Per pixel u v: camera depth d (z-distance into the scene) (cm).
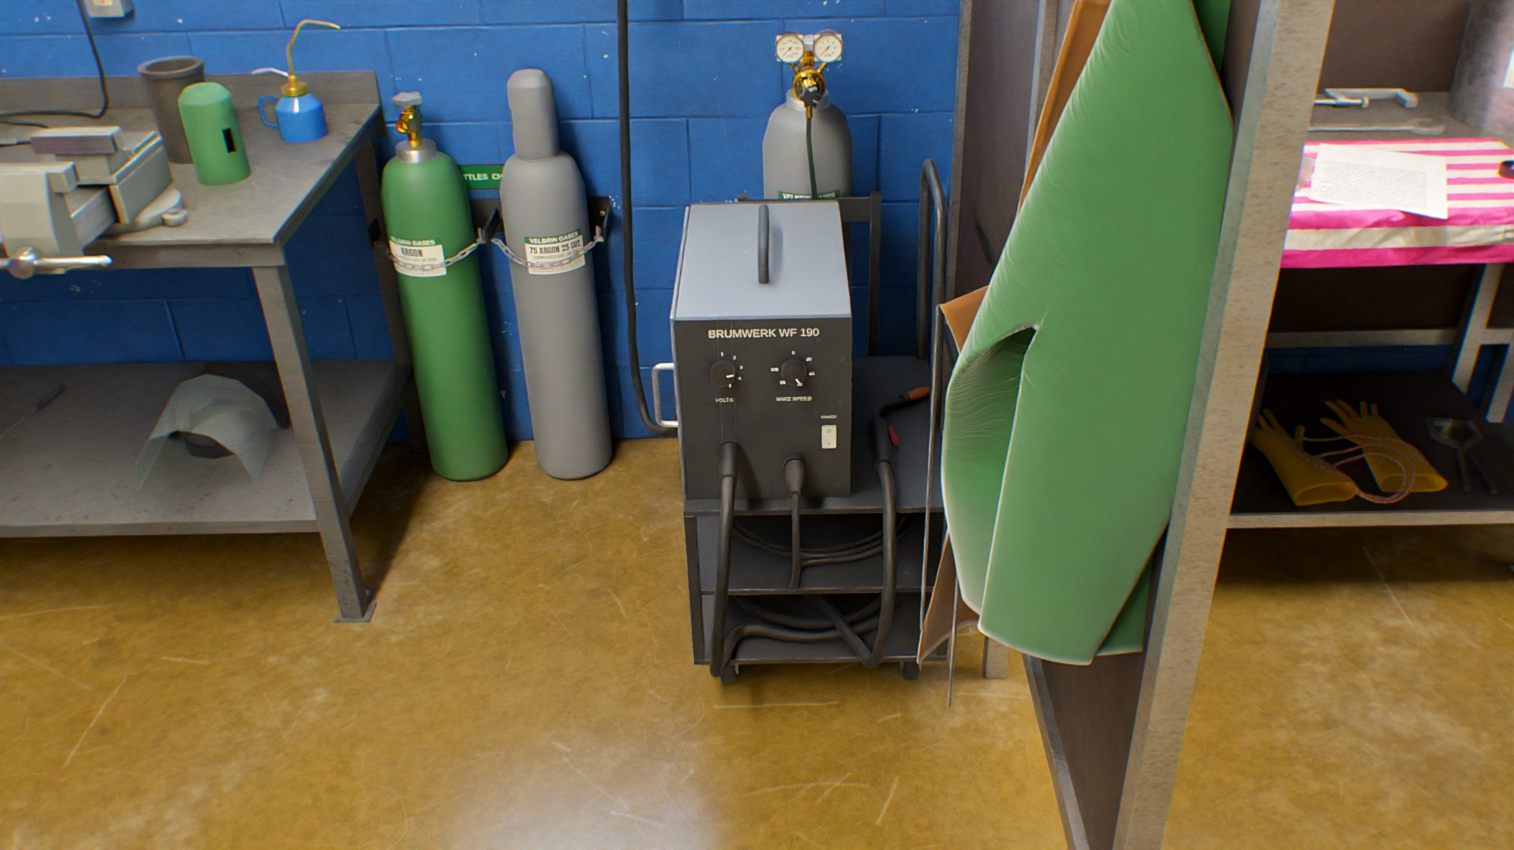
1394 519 252.4
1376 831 209.9
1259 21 98.1
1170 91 108.9
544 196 263.7
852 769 223.6
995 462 136.5
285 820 216.5
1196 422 114.8
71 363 305.2
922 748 227.4
